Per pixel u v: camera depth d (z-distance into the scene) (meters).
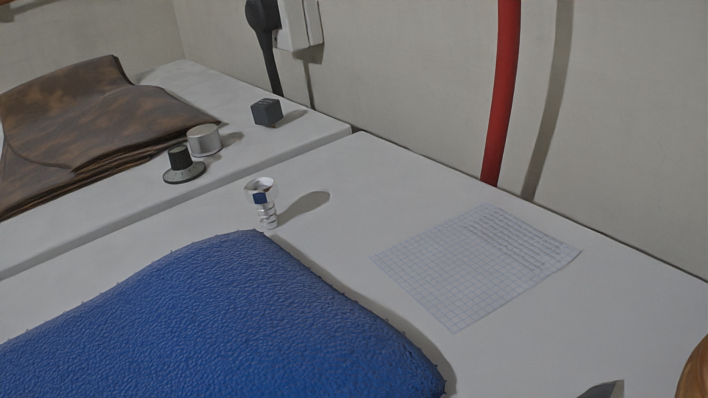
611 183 0.415
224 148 0.547
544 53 0.425
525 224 0.345
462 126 0.557
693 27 0.300
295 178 0.458
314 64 0.787
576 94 0.414
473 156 0.561
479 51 0.491
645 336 0.236
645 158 0.376
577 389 0.217
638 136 0.375
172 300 0.280
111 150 0.529
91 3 1.212
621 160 0.398
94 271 0.361
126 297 0.292
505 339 0.255
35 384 0.229
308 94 0.844
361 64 0.677
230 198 0.440
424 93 0.590
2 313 0.320
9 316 0.316
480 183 0.406
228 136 0.578
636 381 0.212
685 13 0.301
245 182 0.464
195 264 0.309
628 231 0.416
